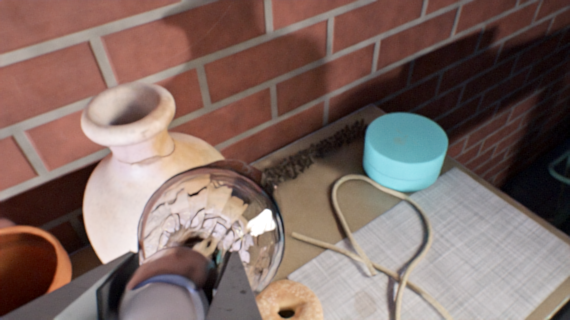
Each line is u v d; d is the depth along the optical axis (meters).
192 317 0.124
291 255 0.555
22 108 0.438
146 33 0.470
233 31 0.536
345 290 0.515
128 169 0.385
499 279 0.519
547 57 1.217
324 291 0.515
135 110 0.396
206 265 0.139
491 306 0.494
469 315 0.487
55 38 0.418
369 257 0.547
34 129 0.458
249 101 0.622
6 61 0.404
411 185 0.614
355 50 0.698
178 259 0.133
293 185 0.645
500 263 0.535
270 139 0.700
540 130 1.603
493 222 0.581
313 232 0.580
